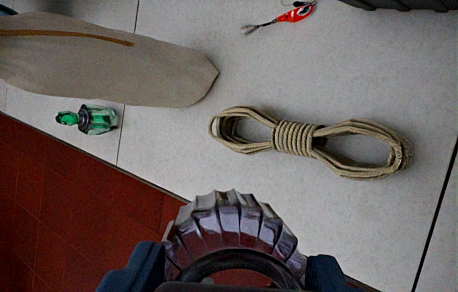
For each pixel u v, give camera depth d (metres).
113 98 0.458
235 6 0.510
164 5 0.599
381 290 0.398
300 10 0.439
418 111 0.371
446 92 0.356
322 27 0.432
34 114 0.894
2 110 1.012
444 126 0.358
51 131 0.843
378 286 0.400
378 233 0.399
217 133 0.474
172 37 0.590
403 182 0.382
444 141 0.358
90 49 0.379
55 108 0.829
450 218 0.357
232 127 0.512
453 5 0.326
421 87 0.369
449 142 0.355
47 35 0.352
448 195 0.357
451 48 0.352
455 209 0.354
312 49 0.441
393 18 0.384
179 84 0.489
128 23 0.659
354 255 0.415
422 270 0.373
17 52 0.345
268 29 0.478
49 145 2.794
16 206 3.189
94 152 0.736
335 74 0.424
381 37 0.392
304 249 0.454
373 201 0.401
